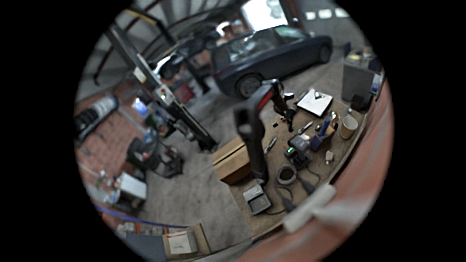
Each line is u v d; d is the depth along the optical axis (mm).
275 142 709
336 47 2620
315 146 492
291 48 1939
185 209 1498
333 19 1874
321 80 1969
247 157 580
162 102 1312
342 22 1659
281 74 2361
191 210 1449
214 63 2098
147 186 2416
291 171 533
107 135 2249
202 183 1759
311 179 443
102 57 1929
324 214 87
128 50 810
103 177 1452
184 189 1823
